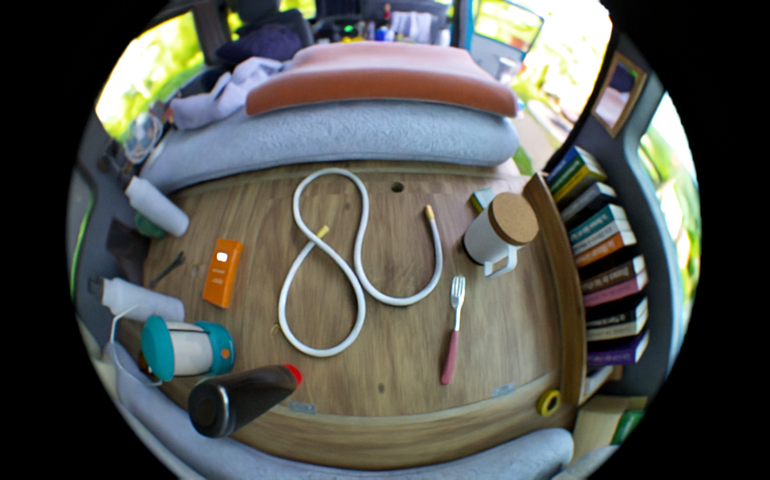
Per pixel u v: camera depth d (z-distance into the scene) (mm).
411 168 426
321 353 254
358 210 375
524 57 1064
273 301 295
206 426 55
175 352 119
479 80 279
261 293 300
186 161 316
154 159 300
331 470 136
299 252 336
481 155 373
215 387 78
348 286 313
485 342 272
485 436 185
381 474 137
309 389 234
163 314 194
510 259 232
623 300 174
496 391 228
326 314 292
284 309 291
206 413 63
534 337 267
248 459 99
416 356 266
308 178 397
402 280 319
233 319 273
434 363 260
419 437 198
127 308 102
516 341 267
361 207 378
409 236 354
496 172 437
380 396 236
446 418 214
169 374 92
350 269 326
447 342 275
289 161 388
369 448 187
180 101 258
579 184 256
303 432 193
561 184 301
